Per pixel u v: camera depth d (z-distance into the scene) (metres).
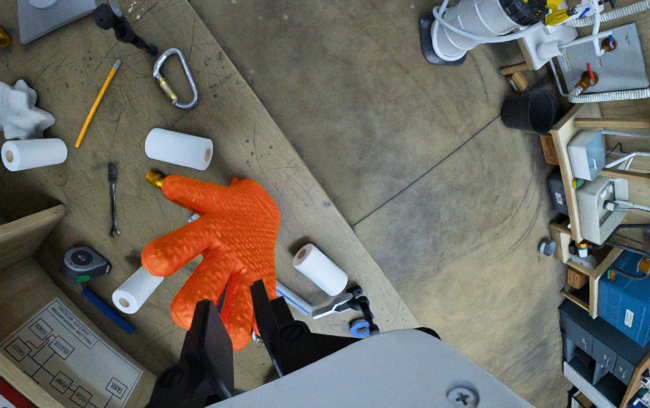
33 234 0.311
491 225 1.507
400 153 1.328
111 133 0.344
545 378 2.269
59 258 0.381
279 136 0.374
